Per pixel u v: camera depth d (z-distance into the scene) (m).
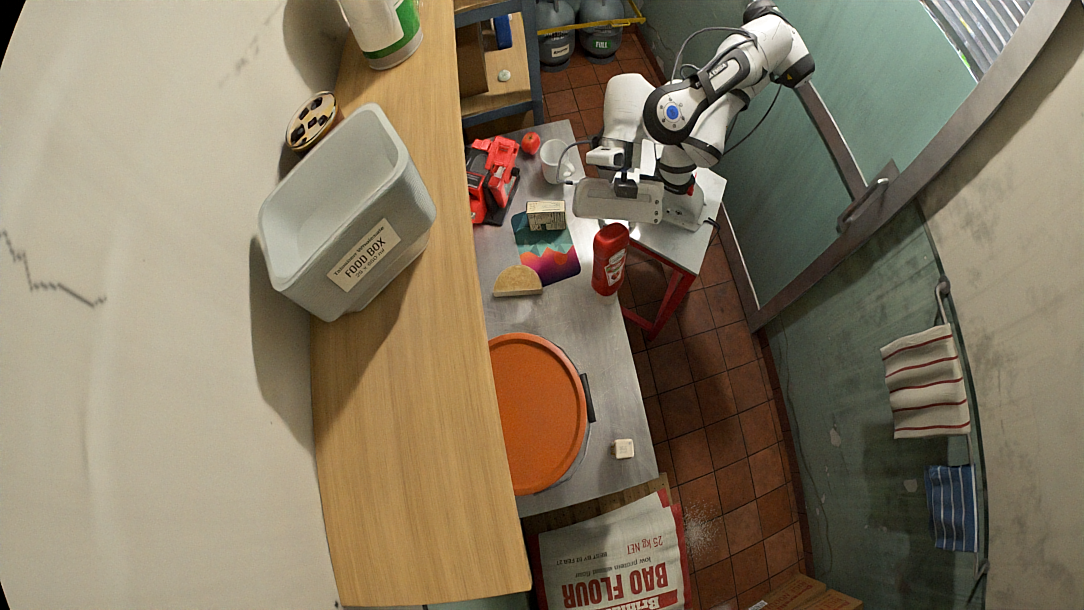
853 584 1.121
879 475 1.007
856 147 0.886
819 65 0.926
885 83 0.677
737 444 1.745
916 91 0.574
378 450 0.366
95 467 0.078
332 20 0.500
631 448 0.818
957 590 0.527
